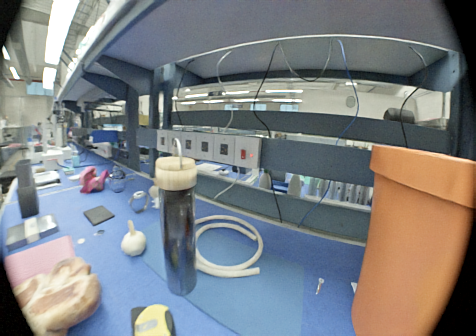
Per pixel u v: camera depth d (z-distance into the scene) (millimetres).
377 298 139
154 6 278
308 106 5033
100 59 531
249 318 217
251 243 416
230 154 526
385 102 3782
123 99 940
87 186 584
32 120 5541
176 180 212
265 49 655
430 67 367
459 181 61
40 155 807
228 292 265
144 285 254
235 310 231
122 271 269
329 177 421
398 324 101
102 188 610
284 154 481
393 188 138
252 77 952
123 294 223
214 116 705
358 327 163
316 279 292
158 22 394
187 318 212
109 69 578
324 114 488
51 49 903
